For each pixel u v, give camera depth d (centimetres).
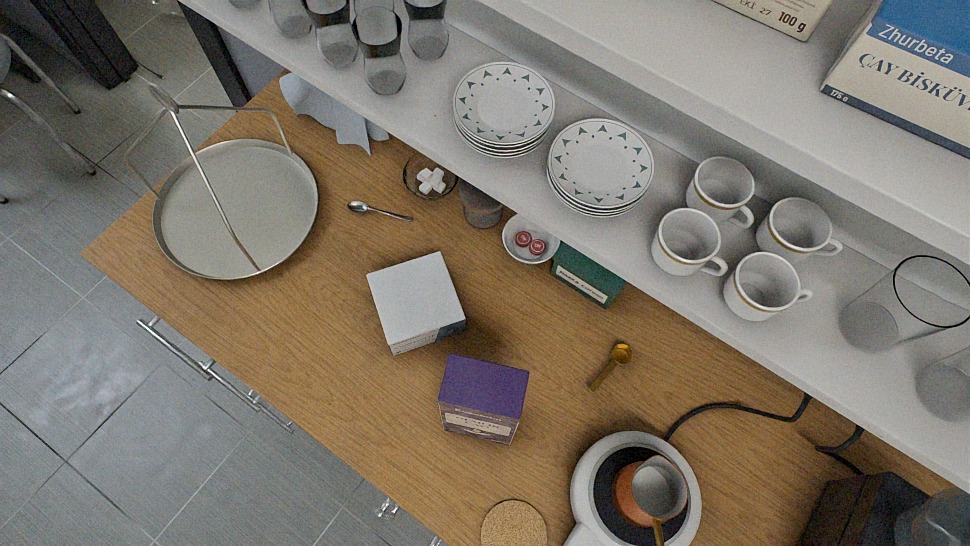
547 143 72.6
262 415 177.4
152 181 208.2
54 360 182.7
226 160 108.1
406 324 90.4
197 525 165.3
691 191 65.7
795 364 62.3
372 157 109.4
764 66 39.0
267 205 104.6
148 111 219.8
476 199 96.9
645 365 95.0
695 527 80.9
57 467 170.6
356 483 170.4
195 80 225.9
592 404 92.3
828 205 65.2
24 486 168.5
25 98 220.7
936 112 35.1
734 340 63.6
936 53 32.6
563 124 73.8
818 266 66.8
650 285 65.5
